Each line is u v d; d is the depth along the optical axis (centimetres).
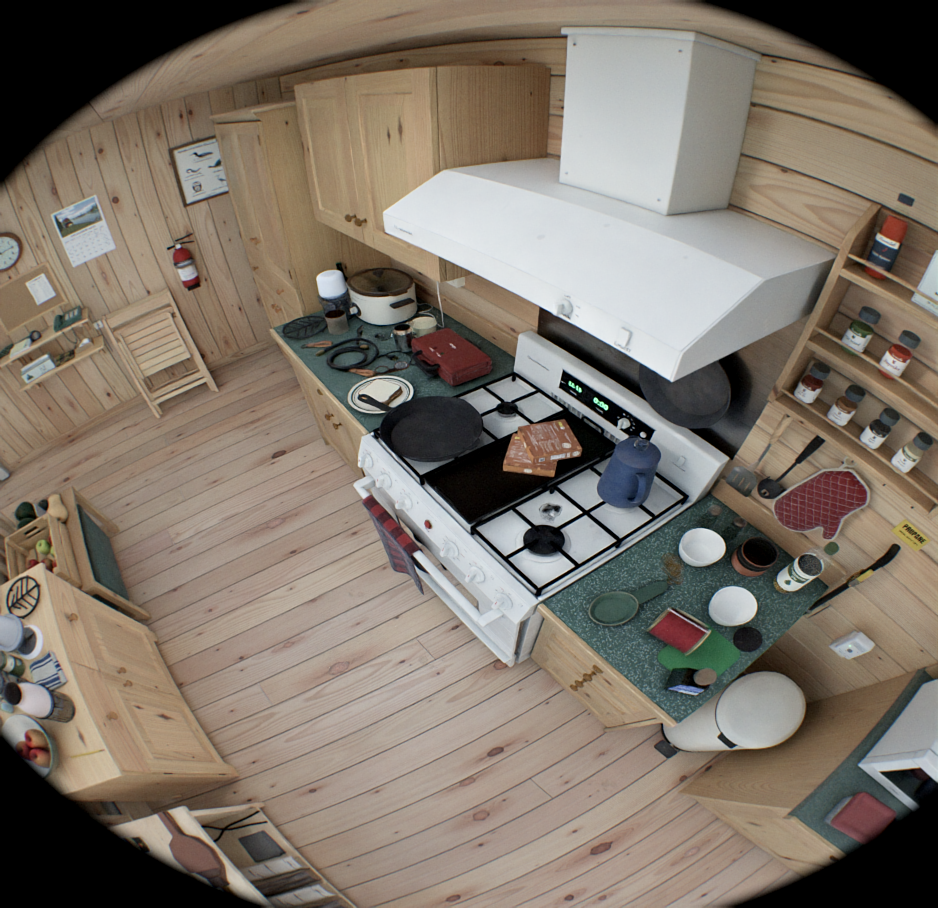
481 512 129.2
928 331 64.2
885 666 107.8
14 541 150.9
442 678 181.8
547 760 157.1
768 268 61.7
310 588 208.1
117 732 96.0
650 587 115.2
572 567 122.8
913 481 73.2
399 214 93.9
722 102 57.2
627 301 65.7
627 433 141.3
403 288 181.1
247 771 145.6
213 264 257.9
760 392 105.4
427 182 95.6
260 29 34.1
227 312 290.6
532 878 118.1
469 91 80.8
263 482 248.9
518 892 112.9
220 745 152.4
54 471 250.6
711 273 62.2
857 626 112.8
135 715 113.9
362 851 124.8
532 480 136.4
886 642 104.9
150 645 167.7
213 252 251.5
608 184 78.7
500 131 94.3
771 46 39.1
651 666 102.8
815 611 125.5
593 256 70.6
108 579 175.9
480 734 165.1
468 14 42.9
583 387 145.9
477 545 125.3
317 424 250.8
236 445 266.5
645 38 47.9
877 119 44.7
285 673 179.4
